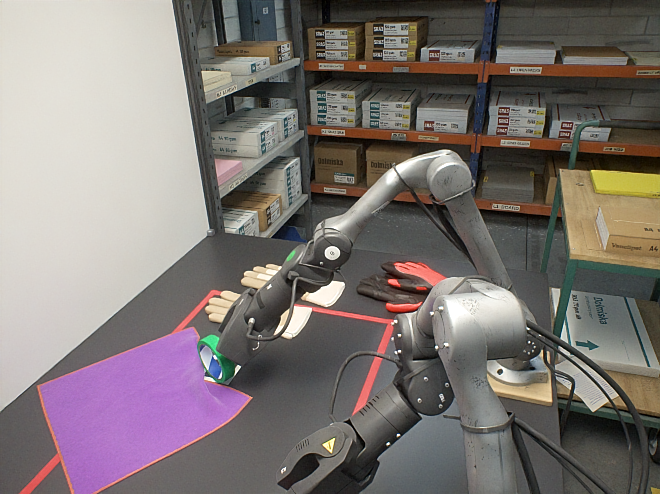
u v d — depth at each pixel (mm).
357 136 3454
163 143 1362
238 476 841
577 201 1778
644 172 3149
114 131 1185
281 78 3273
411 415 690
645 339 1892
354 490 705
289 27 3364
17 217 970
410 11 3573
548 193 3252
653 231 1442
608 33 3253
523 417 930
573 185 1908
